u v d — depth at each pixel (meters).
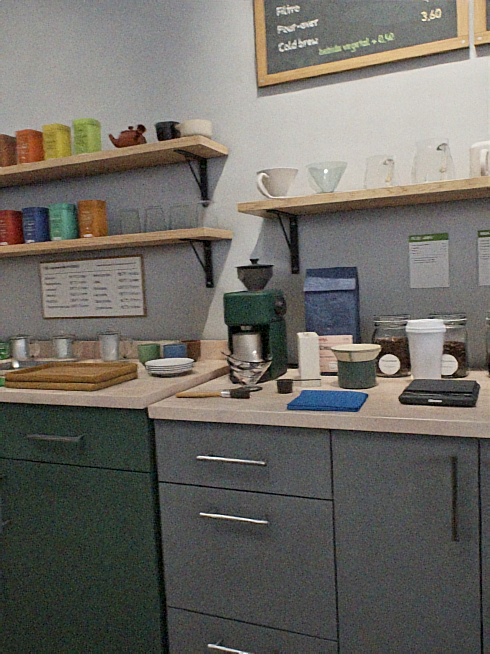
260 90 1.773
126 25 1.934
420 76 1.589
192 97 1.865
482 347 1.595
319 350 1.594
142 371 1.717
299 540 1.236
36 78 2.101
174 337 1.980
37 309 2.207
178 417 1.300
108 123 2.000
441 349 1.379
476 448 1.076
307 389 1.424
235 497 1.288
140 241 1.773
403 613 1.162
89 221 1.912
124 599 1.441
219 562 1.321
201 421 1.303
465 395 1.164
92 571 1.473
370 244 1.687
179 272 1.947
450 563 1.115
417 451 1.119
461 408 1.153
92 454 1.435
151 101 1.925
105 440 1.415
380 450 1.148
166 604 1.392
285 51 1.720
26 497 1.538
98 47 1.985
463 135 1.561
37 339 2.222
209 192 1.874
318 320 1.587
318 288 1.582
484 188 1.373
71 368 1.661
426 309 1.643
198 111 1.861
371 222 1.680
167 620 1.396
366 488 1.167
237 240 1.852
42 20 2.066
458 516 1.101
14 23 2.116
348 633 1.213
